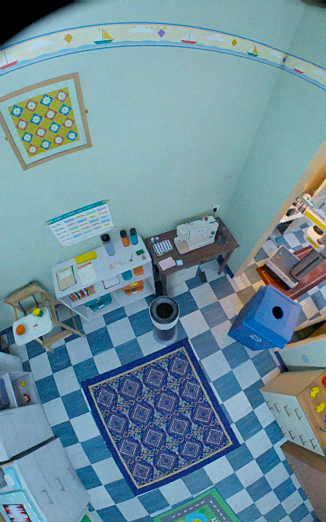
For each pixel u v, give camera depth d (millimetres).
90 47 416
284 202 1471
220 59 692
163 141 1119
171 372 2226
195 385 2211
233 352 2438
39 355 1990
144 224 1818
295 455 1704
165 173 1389
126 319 2374
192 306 2582
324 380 1587
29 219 1069
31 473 966
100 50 451
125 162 1135
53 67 417
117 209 1480
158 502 1583
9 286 1437
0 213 879
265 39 593
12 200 873
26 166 756
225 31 526
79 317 2271
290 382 1938
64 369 2002
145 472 1719
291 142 1121
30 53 297
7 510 625
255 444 2024
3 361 1547
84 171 1032
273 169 1394
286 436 1988
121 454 1758
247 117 1164
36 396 1758
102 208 1385
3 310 1631
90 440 1753
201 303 2618
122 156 1082
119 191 1331
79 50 406
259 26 507
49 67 406
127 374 2130
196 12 399
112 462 1701
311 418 1443
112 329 2297
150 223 1849
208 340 2446
